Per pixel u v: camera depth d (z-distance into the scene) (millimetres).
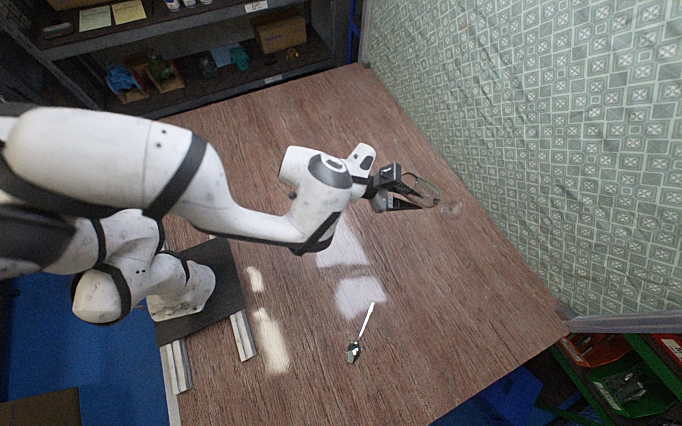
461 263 959
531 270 949
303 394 773
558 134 696
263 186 1106
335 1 1592
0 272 257
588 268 759
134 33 1292
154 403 1452
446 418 1431
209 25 1822
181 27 1357
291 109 1317
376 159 1176
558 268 849
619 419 1023
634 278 660
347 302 893
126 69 1664
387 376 796
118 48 1702
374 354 822
